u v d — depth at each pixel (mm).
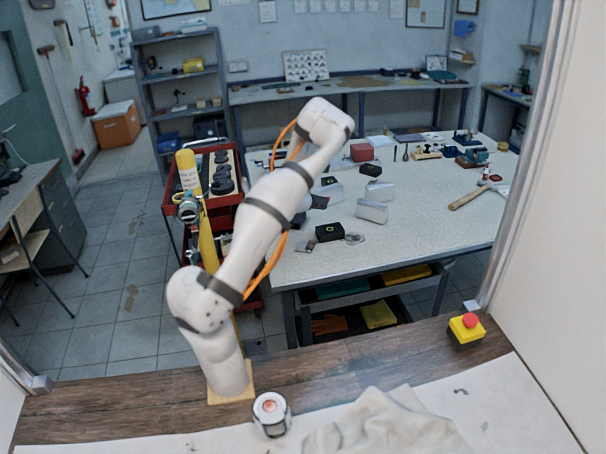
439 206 1385
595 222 535
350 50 3364
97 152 4305
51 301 2096
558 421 632
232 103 2837
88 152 4014
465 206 1379
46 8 2935
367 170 1606
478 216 1317
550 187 634
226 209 2067
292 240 1241
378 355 829
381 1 3127
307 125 683
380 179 1585
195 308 548
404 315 1782
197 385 773
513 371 752
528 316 749
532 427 632
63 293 2160
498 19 2876
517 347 797
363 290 1311
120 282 2249
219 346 631
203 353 634
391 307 1832
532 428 631
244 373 736
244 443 657
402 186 1527
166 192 1533
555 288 655
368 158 1686
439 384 749
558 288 646
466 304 896
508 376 743
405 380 766
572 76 521
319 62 3299
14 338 1820
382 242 1211
